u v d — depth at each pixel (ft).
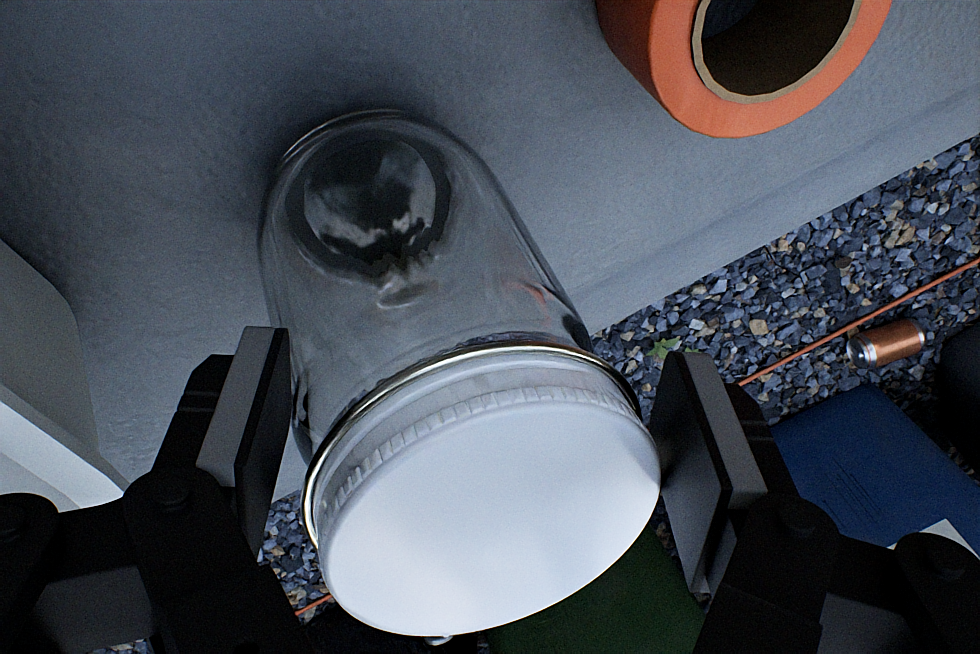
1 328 0.582
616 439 0.476
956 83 0.870
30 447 0.520
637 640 5.004
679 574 5.273
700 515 0.449
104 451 0.844
